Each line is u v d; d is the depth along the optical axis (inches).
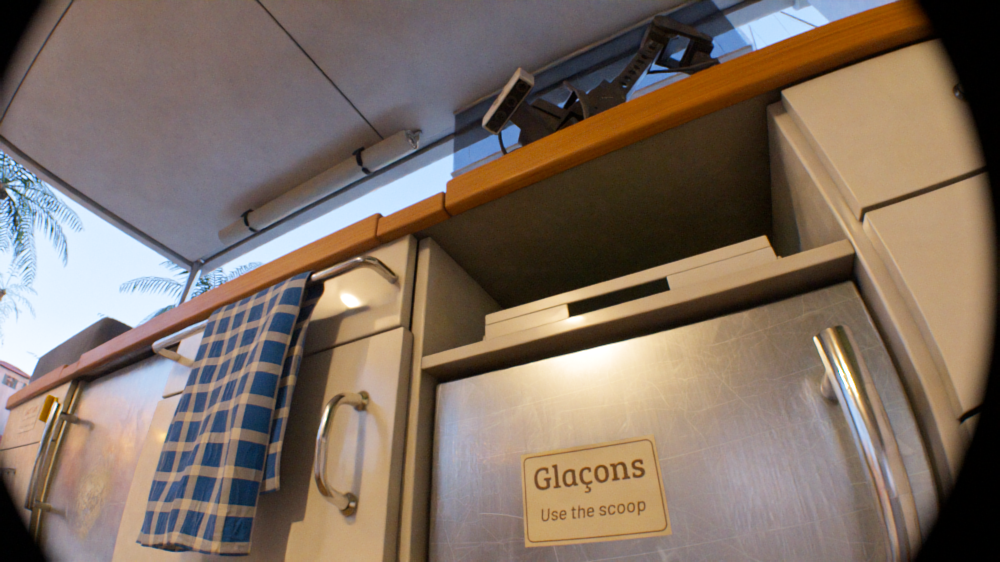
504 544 13.39
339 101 68.27
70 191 81.19
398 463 15.61
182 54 60.40
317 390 19.01
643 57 34.58
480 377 17.00
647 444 12.85
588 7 56.97
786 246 19.62
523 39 60.71
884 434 8.22
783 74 14.57
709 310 14.17
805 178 14.16
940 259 9.78
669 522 11.51
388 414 16.38
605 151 17.49
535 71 64.30
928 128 11.39
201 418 18.76
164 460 18.36
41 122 67.22
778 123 15.12
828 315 12.01
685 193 19.56
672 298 13.95
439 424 16.85
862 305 11.64
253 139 73.57
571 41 60.90
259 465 15.88
